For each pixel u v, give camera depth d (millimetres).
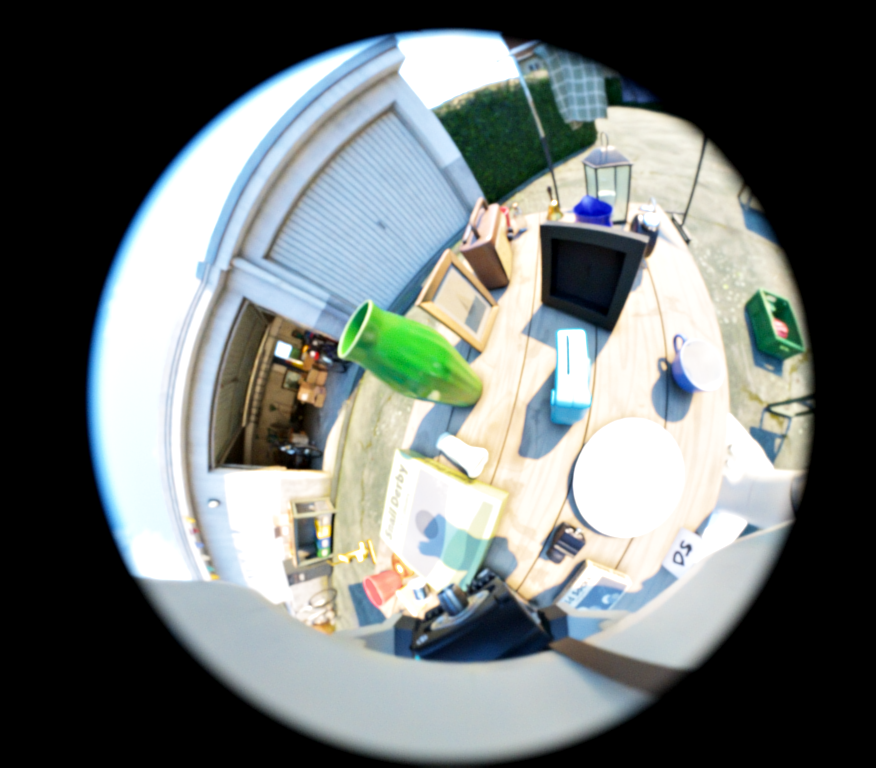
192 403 706
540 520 242
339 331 2202
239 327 1205
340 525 2071
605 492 190
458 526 268
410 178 1147
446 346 233
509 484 295
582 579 145
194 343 608
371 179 987
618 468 188
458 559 247
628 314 215
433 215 1674
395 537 348
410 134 656
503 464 312
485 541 233
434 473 327
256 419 4954
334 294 1879
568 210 315
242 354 1650
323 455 2983
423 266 2281
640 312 198
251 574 984
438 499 307
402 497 363
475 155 1018
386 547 437
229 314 935
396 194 1261
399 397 1737
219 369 1020
